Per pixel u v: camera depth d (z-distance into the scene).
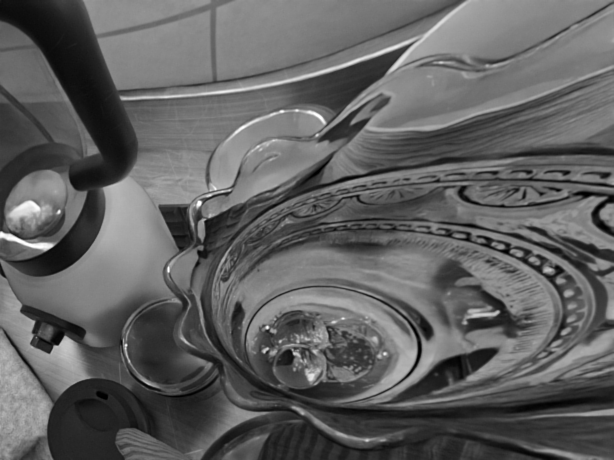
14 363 0.458
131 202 0.312
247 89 0.343
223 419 0.360
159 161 0.460
